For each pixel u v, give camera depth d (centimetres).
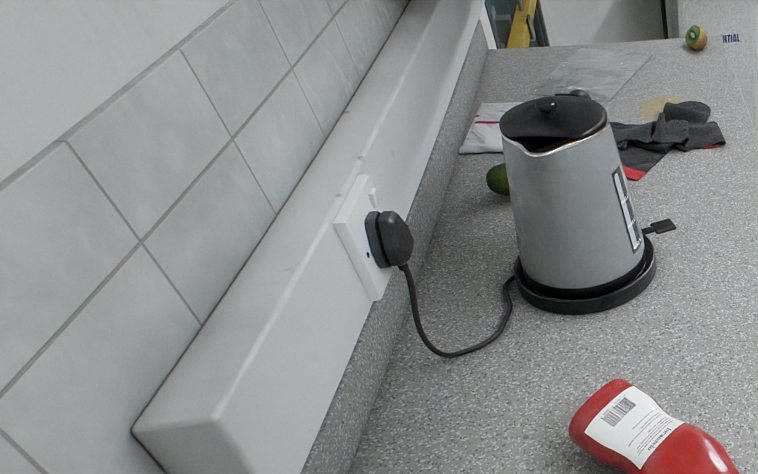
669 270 95.5
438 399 78.5
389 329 84.3
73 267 44.9
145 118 52.4
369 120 80.7
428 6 110.2
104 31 51.3
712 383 79.0
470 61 140.4
